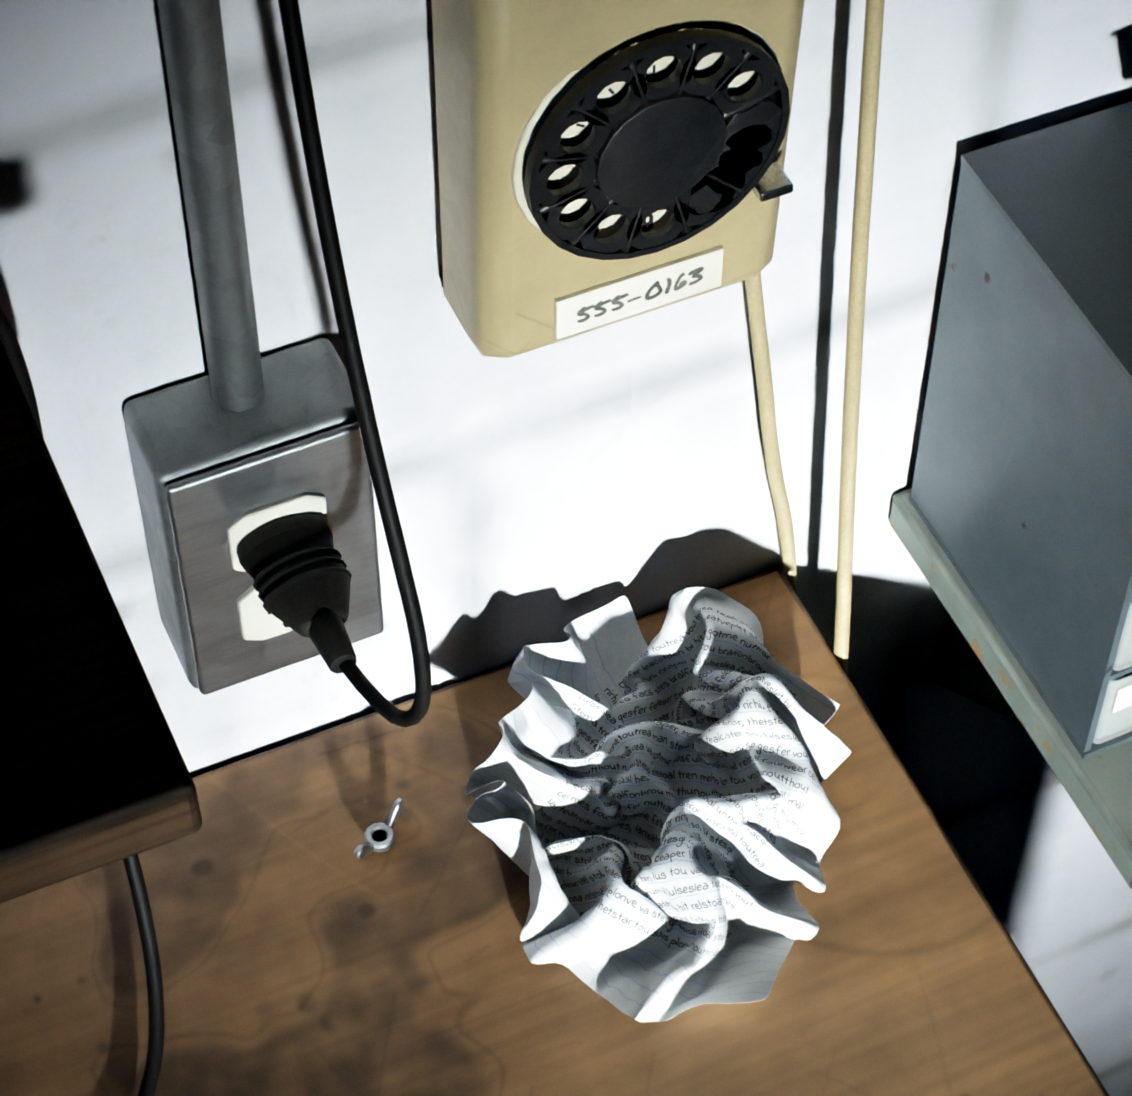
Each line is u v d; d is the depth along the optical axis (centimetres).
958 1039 101.8
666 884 101.6
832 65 94.4
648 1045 101.7
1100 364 95.0
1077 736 106.9
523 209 85.8
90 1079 100.7
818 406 108.7
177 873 106.2
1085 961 160.9
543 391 100.9
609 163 84.6
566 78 82.4
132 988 103.1
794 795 104.1
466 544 105.8
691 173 86.5
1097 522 99.2
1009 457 104.4
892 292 105.3
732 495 110.8
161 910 105.2
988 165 99.3
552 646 107.8
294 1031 102.0
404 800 108.3
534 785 105.2
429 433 100.0
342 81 85.5
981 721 133.5
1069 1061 101.2
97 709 69.5
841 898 105.5
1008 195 98.4
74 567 72.2
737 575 115.2
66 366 89.6
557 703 107.6
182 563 92.7
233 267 86.2
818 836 106.1
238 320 88.1
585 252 87.4
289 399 91.8
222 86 80.7
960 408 107.2
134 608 100.3
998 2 95.5
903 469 114.5
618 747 106.9
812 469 111.8
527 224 86.9
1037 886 150.3
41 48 79.5
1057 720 108.1
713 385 104.9
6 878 67.4
